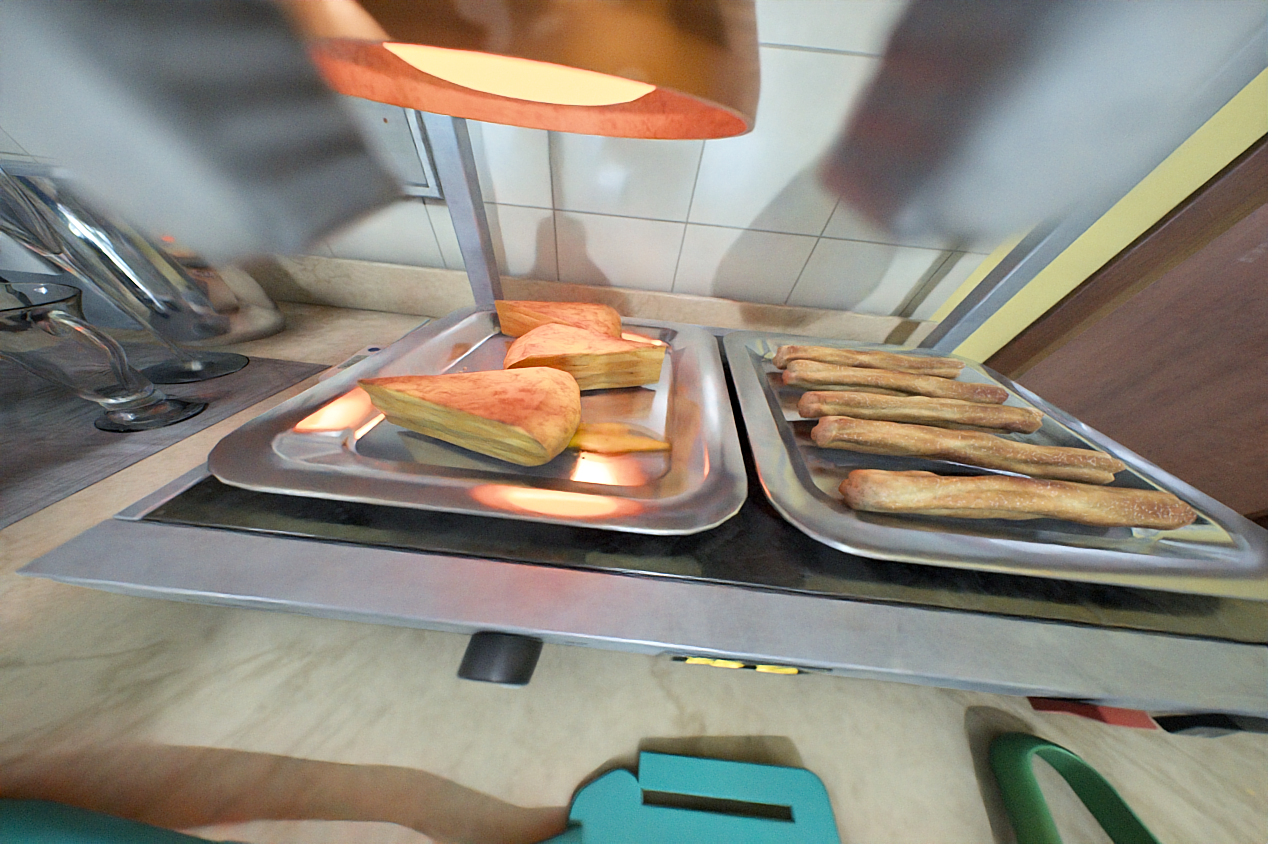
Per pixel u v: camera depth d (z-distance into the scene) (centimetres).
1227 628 13.9
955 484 15.9
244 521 14.2
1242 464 83.4
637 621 12.3
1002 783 12.8
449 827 11.2
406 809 11.5
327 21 7.1
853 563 15.0
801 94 29.0
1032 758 13.9
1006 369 48.5
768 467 17.1
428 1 6.7
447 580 12.9
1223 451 86.4
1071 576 13.3
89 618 15.2
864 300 42.9
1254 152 29.1
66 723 12.5
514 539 14.5
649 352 23.2
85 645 14.4
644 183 35.1
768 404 22.9
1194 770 14.1
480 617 12.0
